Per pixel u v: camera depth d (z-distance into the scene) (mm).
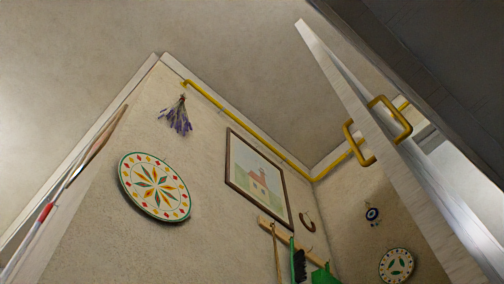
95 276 973
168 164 1566
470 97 630
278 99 2457
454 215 759
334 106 2492
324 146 2632
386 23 569
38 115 2462
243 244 1557
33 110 2444
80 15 2177
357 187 2303
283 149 2623
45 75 2338
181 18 2201
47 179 2695
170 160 1598
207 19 2208
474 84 619
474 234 818
